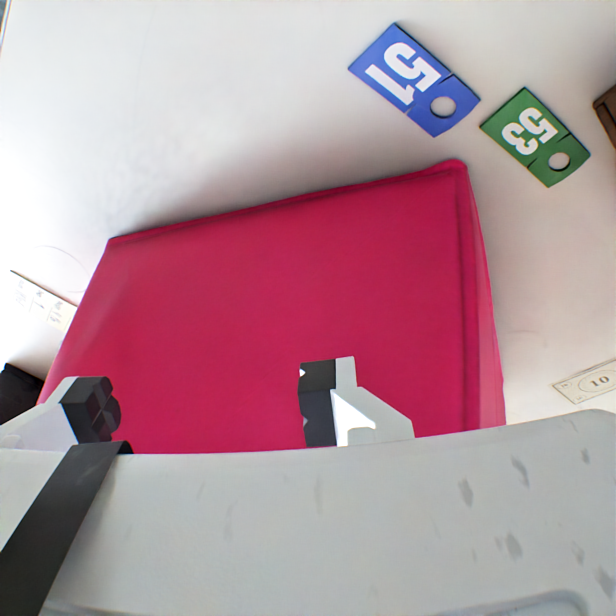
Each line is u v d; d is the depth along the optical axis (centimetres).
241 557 6.4
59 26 22.4
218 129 27.3
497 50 20.4
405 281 21.9
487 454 7.6
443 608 5.1
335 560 6.2
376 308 21.6
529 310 35.5
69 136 29.0
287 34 22.0
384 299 21.8
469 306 20.3
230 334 24.5
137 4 21.2
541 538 5.8
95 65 24.5
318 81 23.9
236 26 21.9
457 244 22.3
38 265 41.6
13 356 60.8
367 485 7.5
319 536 6.7
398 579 5.7
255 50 22.9
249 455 8.7
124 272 32.4
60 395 13.0
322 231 26.4
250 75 24.2
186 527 7.1
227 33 22.3
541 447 7.4
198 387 23.2
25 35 22.8
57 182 32.6
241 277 26.9
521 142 24.1
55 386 28.0
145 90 25.6
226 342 24.3
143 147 29.1
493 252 31.4
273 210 29.9
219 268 28.3
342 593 5.7
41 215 35.8
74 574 6.2
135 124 27.7
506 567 5.5
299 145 27.4
